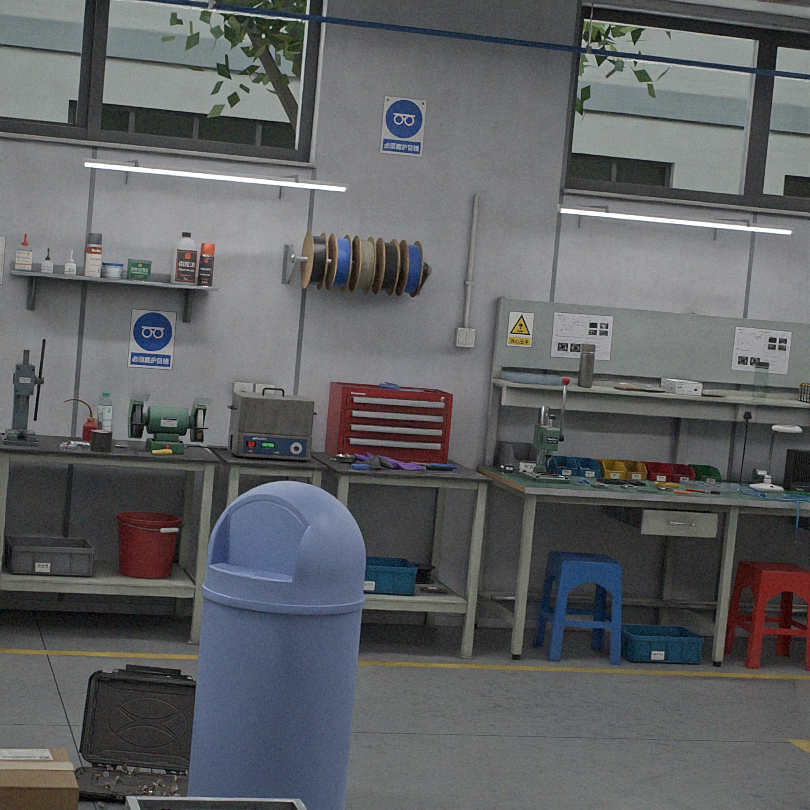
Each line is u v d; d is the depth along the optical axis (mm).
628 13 9286
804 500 8902
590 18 8928
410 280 8768
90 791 5914
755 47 9498
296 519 5394
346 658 5459
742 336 9420
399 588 8505
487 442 9158
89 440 8563
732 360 9419
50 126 8667
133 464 8185
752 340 9435
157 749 6230
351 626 5463
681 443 9402
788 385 9506
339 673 5438
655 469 9340
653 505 8680
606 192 9344
